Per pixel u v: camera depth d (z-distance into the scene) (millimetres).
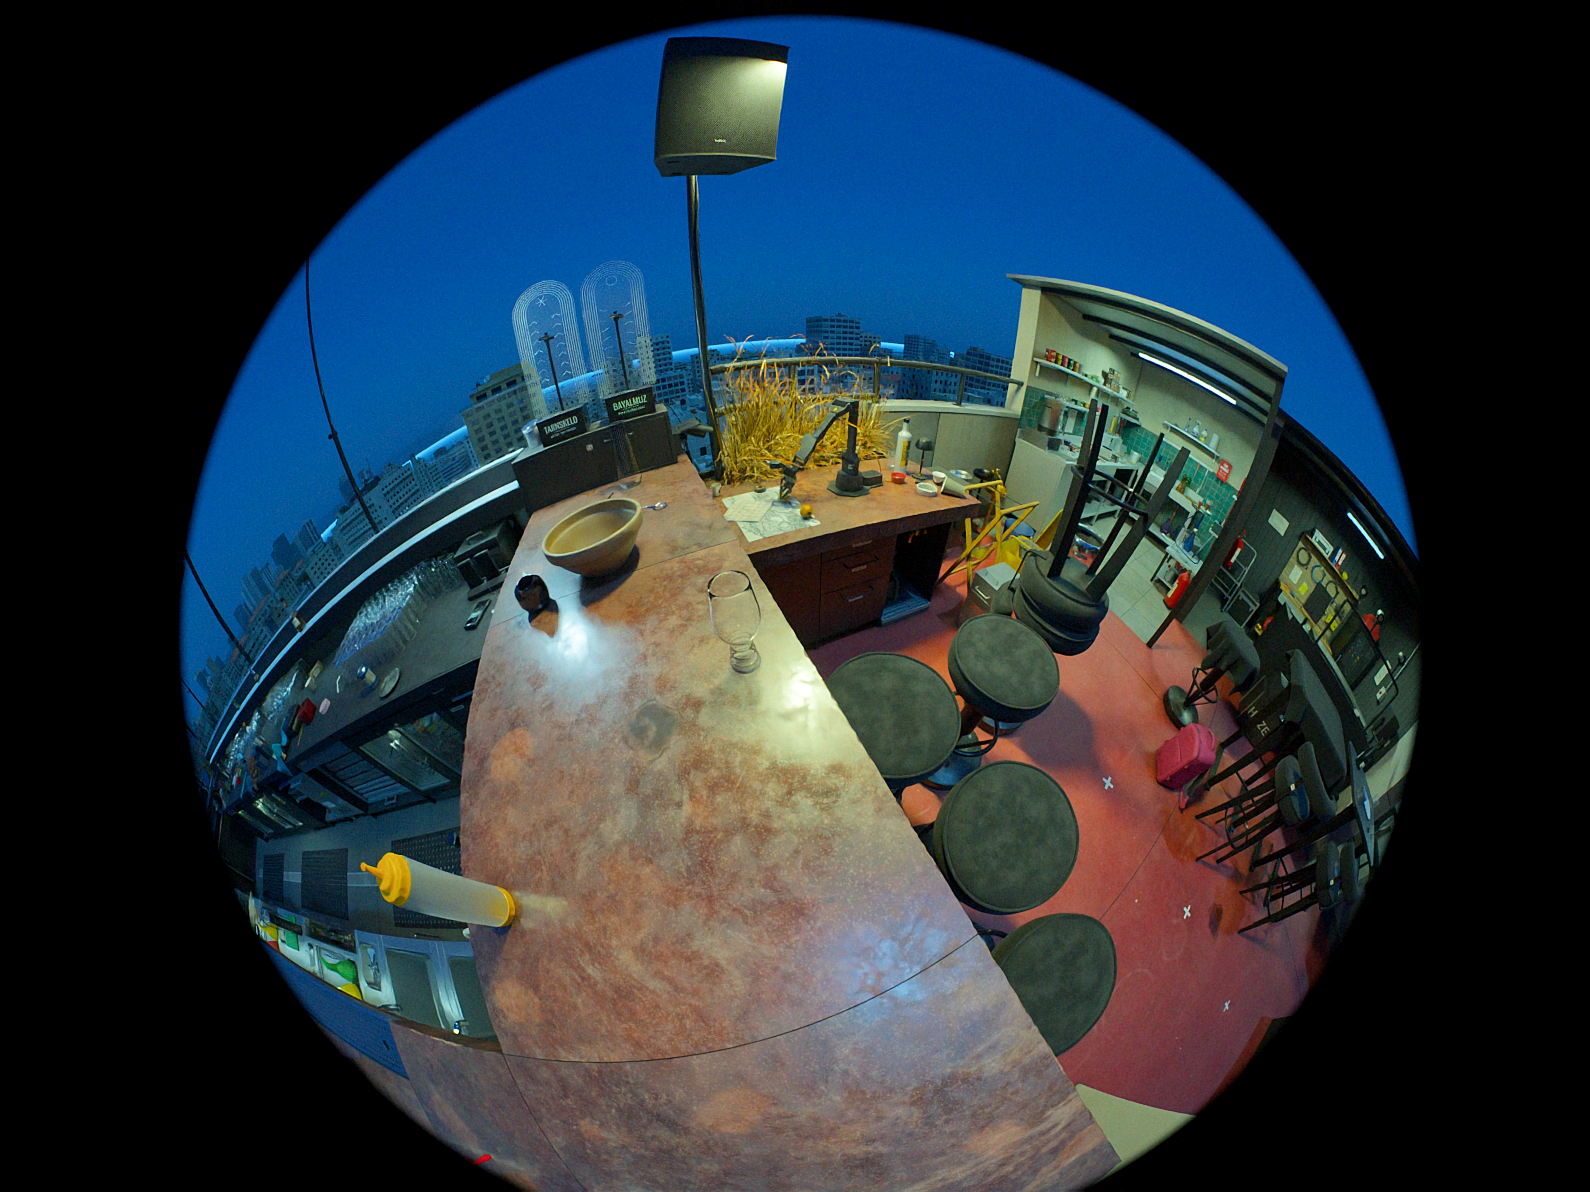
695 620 701
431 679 806
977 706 977
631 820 429
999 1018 215
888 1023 239
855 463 1468
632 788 463
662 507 1055
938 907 344
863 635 2145
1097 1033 445
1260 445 598
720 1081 176
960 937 311
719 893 368
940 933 319
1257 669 869
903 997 263
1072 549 1935
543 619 718
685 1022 237
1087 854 1133
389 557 864
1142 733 1522
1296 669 570
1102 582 962
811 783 476
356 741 701
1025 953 450
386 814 1048
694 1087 163
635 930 320
